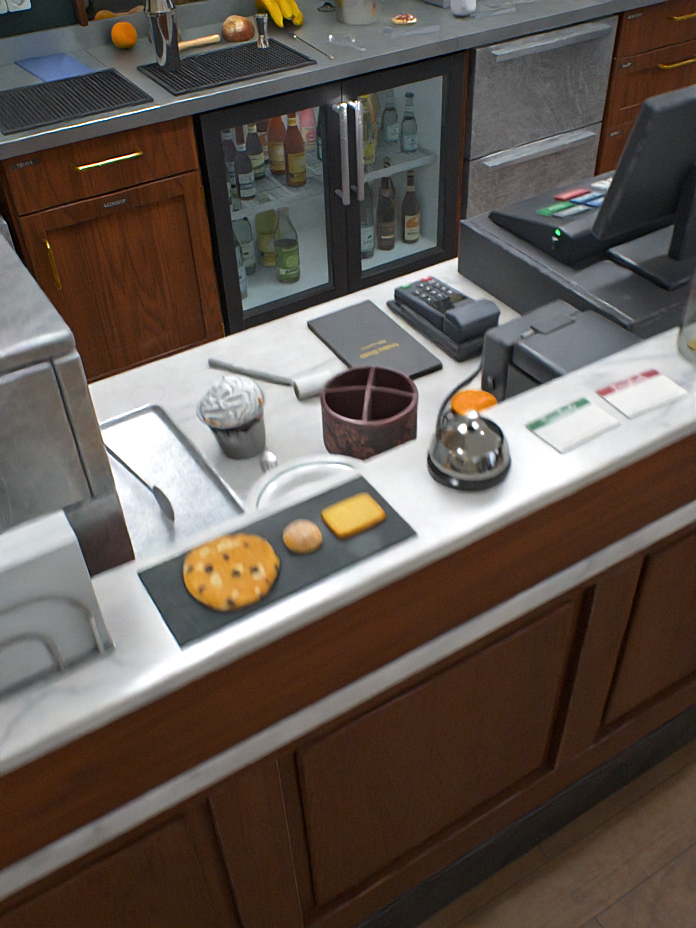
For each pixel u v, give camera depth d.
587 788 1.716
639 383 0.996
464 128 2.948
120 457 1.272
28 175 2.279
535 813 1.639
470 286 1.599
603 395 0.981
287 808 1.186
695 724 1.853
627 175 1.251
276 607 0.775
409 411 1.176
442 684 1.195
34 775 0.778
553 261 1.444
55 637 0.712
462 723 1.295
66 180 2.337
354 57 2.589
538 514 0.979
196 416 1.342
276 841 1.180
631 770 1.798
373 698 1.103
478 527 0.843
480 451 0.857
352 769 1.196
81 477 0.792
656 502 1.111
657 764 1.870
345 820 1.271
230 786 1.044
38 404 0.728
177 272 2.670
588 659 1.387
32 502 0.779
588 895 1.676
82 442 0.772
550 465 0.901
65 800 0.821
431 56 2.692
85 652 0.740
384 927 1.557
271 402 1.362
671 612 1.478
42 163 2.280
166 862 1.078
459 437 0.864
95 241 2.480
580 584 1.227
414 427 1.212
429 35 2.723
